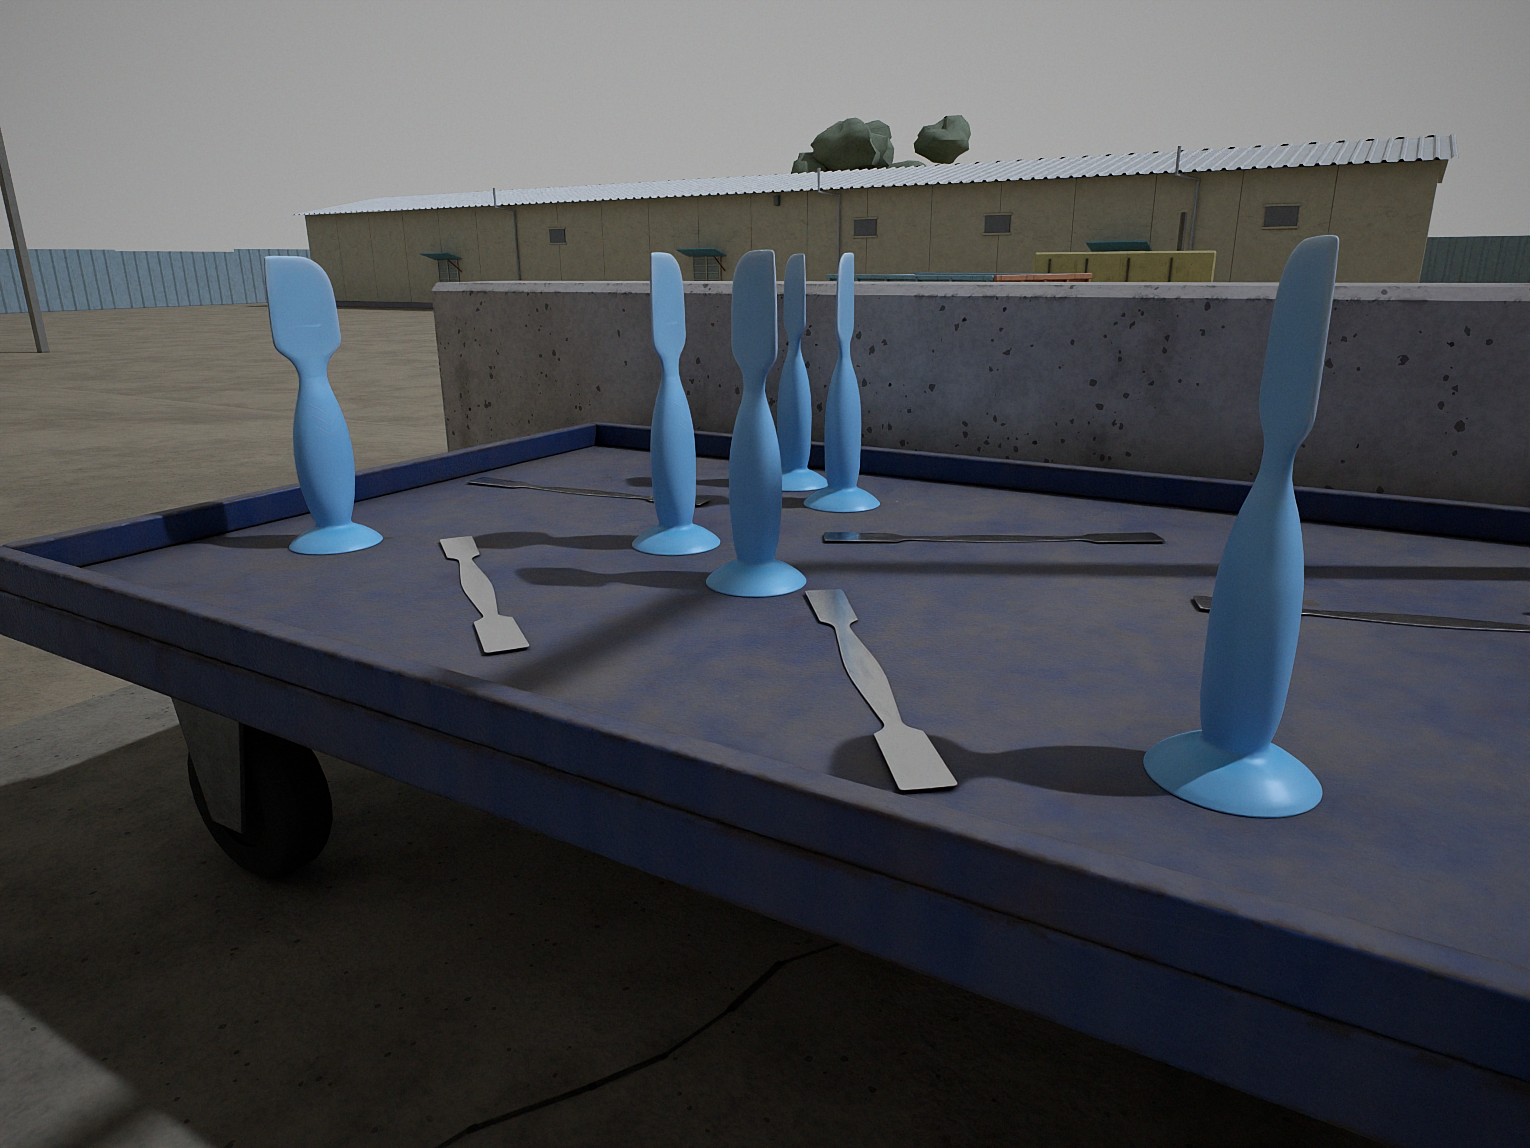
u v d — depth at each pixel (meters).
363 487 0.707
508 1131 0.407
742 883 0.298
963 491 0.722
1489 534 0.585
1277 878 0.269
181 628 0.431
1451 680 0.393
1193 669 0.406
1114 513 0.656
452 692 0.346
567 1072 0.436
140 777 0.692
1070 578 0.523
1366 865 0.274
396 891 0.564
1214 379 0.681
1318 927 0.218
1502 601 0.483
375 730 0.376
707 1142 0.401
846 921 0.281
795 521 0.643
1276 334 0.292
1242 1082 0.232
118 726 0.769
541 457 0.857
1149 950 0.236
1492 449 0.612
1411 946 0.211
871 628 0.454
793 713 0.369
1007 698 0.380
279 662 0.398
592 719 0.320
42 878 0.578
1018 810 0.303
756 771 0.286
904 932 0.272
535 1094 0.425
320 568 0.551
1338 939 0.214
